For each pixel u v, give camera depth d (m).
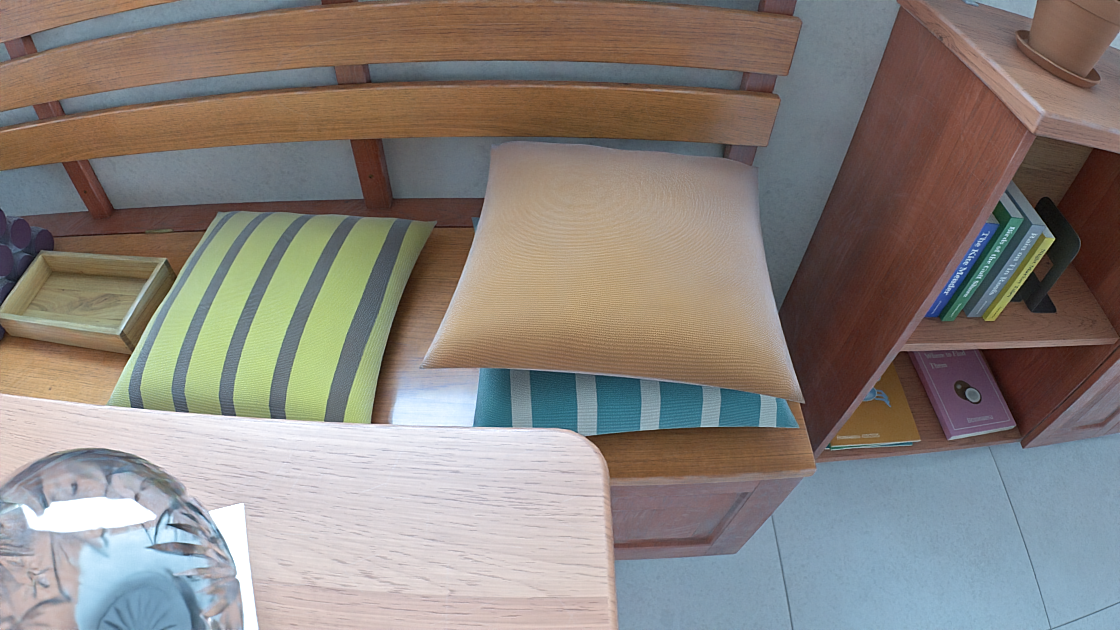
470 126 0.805
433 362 0.564
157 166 0.875
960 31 0.567
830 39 0.749
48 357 0.706
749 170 0.750
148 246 0.868
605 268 0.575
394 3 0.664
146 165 0.871
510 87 0.761
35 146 0.757
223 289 0.671
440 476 0.310
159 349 0.624
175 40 0.664
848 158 0.888
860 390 0.853
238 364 0.615
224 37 0.672
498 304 0.568
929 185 0.673
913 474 1.107
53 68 0.660
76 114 0.736
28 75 0.659
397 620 0.257
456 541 0.286
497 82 0.762
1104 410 0.955
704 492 0.716
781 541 1.019
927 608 0.916
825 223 0.981
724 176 0.698
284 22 0.667
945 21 0.590
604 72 0.799
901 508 1.057
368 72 0.768
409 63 0.777
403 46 0.708
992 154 0.548
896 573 0.967
